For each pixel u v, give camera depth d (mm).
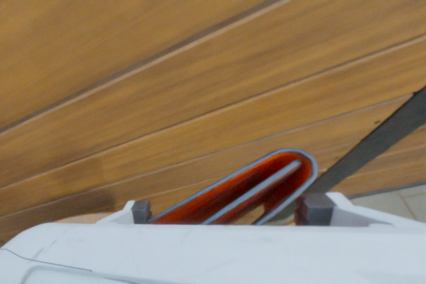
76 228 125
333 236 75
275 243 79
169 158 501
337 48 295
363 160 614
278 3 241
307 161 112
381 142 534
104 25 241
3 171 479
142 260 89
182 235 96
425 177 885
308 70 323
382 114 435
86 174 527
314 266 67
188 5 232
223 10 240
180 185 639
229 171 591
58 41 251
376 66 329
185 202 133
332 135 485
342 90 366
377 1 248
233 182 134
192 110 372
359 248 69
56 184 557
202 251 85
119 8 228
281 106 385
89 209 737
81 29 243
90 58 273
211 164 546
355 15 259
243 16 253
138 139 431
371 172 782
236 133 442
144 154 476
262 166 128
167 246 92
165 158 499
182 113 376
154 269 83
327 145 521
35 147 417
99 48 263
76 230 123
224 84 330
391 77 351
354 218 95
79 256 102
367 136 506
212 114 386
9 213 697
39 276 101
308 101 381
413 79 360
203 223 127
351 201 1073
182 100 350
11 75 282
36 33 242
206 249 85
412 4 255
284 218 1139
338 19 261
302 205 116
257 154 525
